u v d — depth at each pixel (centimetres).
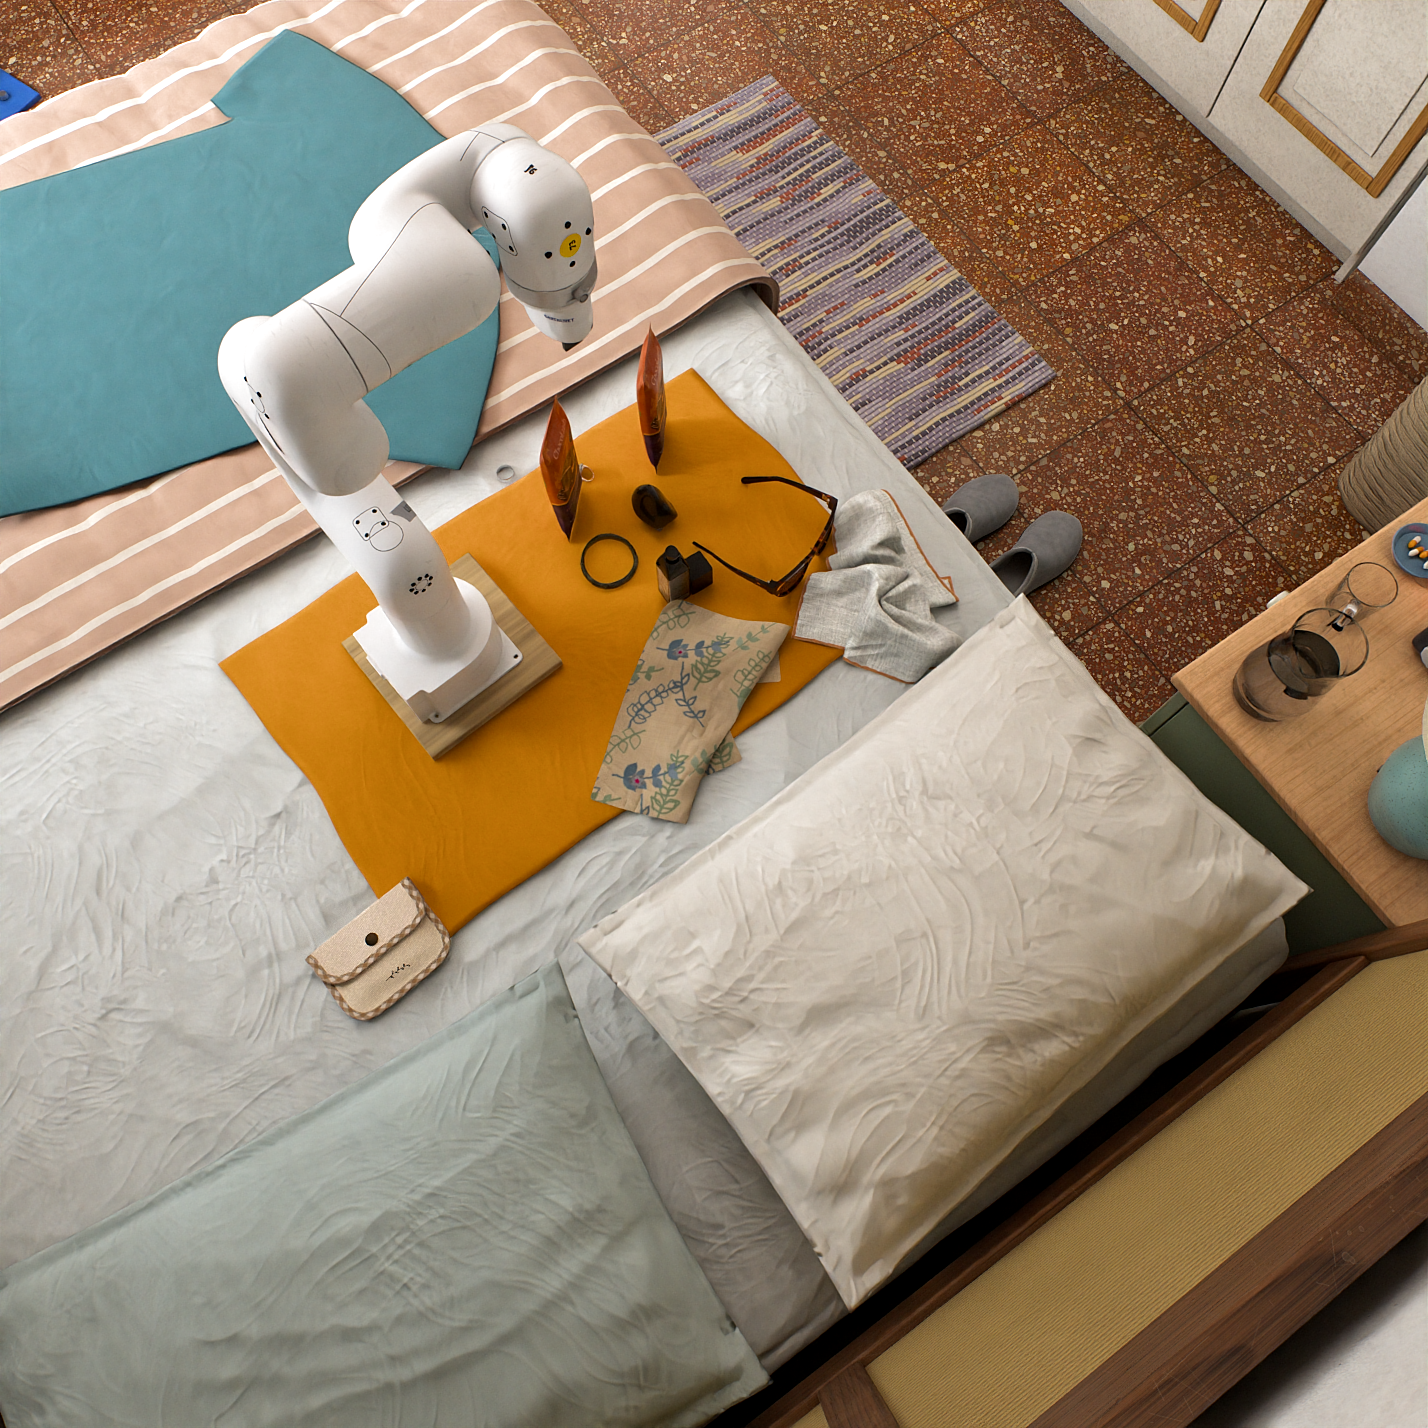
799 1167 106.9
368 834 127.8
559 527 140.9
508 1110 106.6
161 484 141.1
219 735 132.5
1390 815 117.4
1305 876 131.9
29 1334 102.3
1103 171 225.9
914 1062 106.6
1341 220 206.4
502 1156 104.4
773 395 148.0
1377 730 127.3
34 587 136.3
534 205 84.0
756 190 223.9
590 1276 101.4
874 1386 95.4
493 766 130.5
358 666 134.8
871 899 110.7
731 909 112.3
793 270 217.3
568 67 163.1
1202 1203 86.4
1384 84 185.7
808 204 222.6
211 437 142.2
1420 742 117.0
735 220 221.4
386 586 108.5
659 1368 100.4
